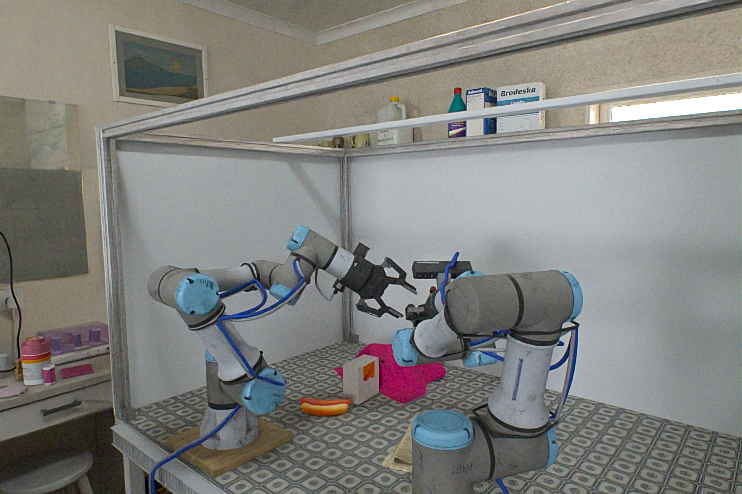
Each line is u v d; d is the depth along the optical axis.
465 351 0.802
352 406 1.281
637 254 1.202
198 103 0.864
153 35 2.206
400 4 2.510
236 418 1.048
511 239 1.415
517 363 0.684
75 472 1.722
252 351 0.959
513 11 2.201
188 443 1.012
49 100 1.906
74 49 1.979
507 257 1.428
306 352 1.730
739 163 1.057
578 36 0.458
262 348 1.582
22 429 1.543
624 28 0.433
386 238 1.723
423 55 0.558
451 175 1.529
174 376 1.357
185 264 1.364
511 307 0.621
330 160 1.767
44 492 1.642
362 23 2.730
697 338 1.134
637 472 0.962
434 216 1.583
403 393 1.358
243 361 0.906
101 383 1.719
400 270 1.084
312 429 1.156
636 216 1.197
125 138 1.194
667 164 1.145
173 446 1.064
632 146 1.190
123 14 2.118
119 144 1.213
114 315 1.198
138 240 1.261
